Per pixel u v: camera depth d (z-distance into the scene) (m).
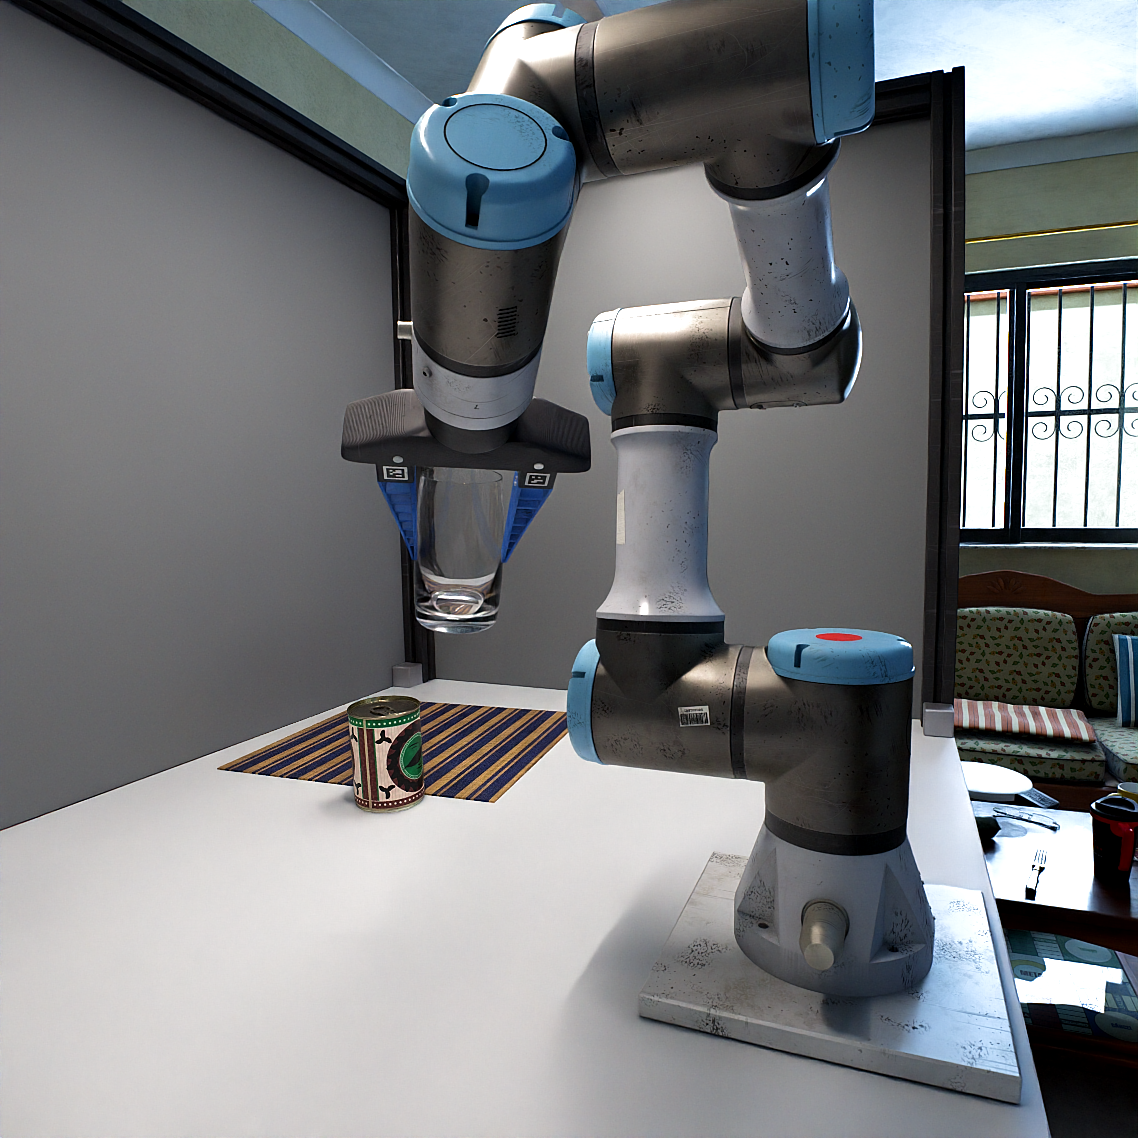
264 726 1.049
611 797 0.802
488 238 0.274
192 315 0.922
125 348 0.841
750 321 0.453
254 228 1.008
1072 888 1.412
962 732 2.561
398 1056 0.420
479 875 0.635
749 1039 0.424
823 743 0.449
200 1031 0.440
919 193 0.994
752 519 1.126
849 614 1.084
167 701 0.904
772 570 1.121
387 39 2.117
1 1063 0.409
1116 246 2.734
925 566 1.025
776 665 0.473
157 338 0.878
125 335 0.840
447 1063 0.415
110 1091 0.391
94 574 0.815
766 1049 0.420
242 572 1.008
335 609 1.181
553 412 0.435
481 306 0.304
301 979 0.492
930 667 1.010
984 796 1.960
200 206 0.926
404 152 2.447
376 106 2.306
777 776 0.474
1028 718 2.528
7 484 0.728
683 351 0.491
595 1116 0.375
